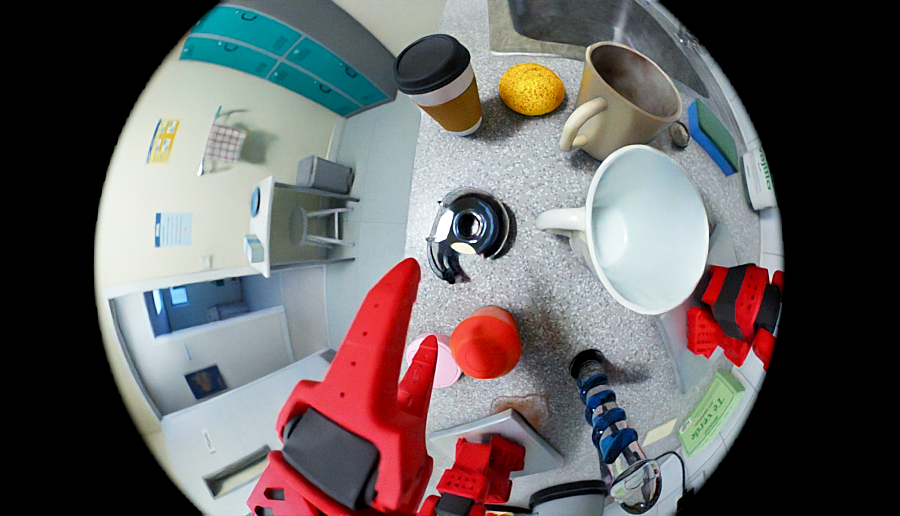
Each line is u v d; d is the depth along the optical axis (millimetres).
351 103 1205
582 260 114
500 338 143
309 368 1428
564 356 171
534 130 160
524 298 186
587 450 152
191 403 660
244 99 580
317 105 1151
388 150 1290
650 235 96
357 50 719
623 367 140
